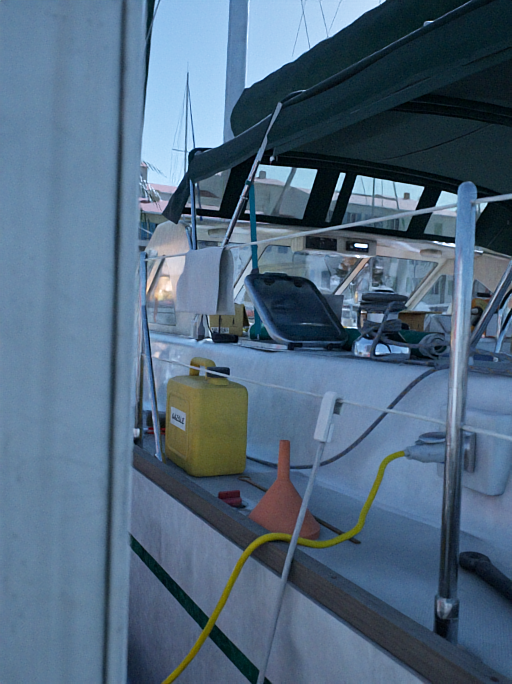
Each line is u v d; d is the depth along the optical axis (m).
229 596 1.226
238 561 1.119
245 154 2.672
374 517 1.410
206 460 1.693
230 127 5.939
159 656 1.581
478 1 1.555
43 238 0.315
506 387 1.374
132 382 0.340
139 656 1.745
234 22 5.893
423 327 4.633
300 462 1.818
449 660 0.743
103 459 0.334
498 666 0.816
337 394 1.054
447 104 2.737
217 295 1.435
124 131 0.331
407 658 0.804
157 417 1.800
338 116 2.067
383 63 1.887
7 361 0.311
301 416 1.869
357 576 1.084
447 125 3.104
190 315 3.106
